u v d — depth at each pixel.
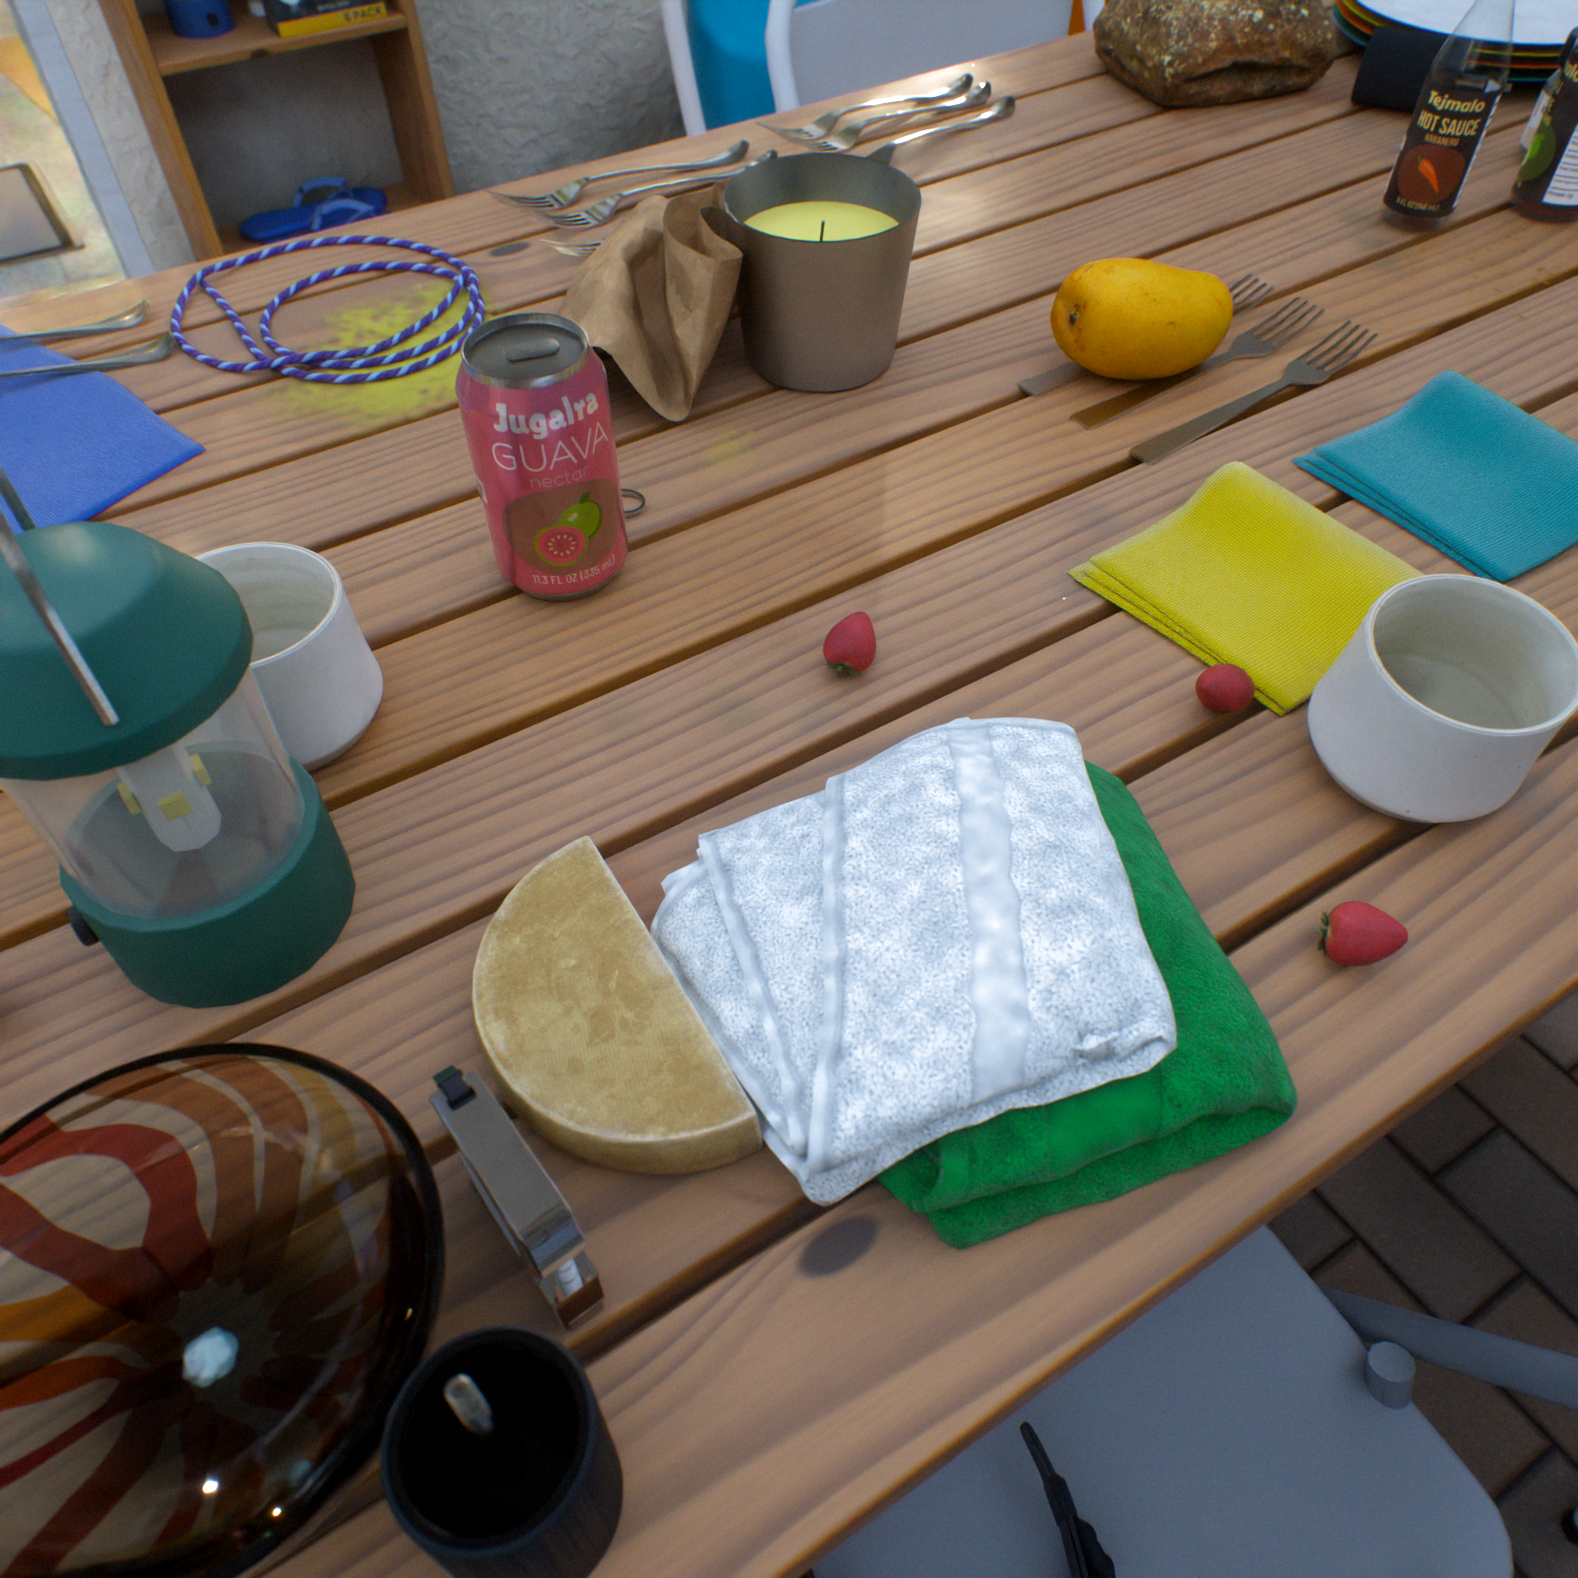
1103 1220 0.408
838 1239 0.404
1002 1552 0.594
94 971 0.472
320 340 0.773
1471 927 0.483
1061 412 0.718
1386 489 0.659
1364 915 0.457
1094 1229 0.406
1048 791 0.454
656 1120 0.400
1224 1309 0.666
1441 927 0.483
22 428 0.708
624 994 0.430
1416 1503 0.607
